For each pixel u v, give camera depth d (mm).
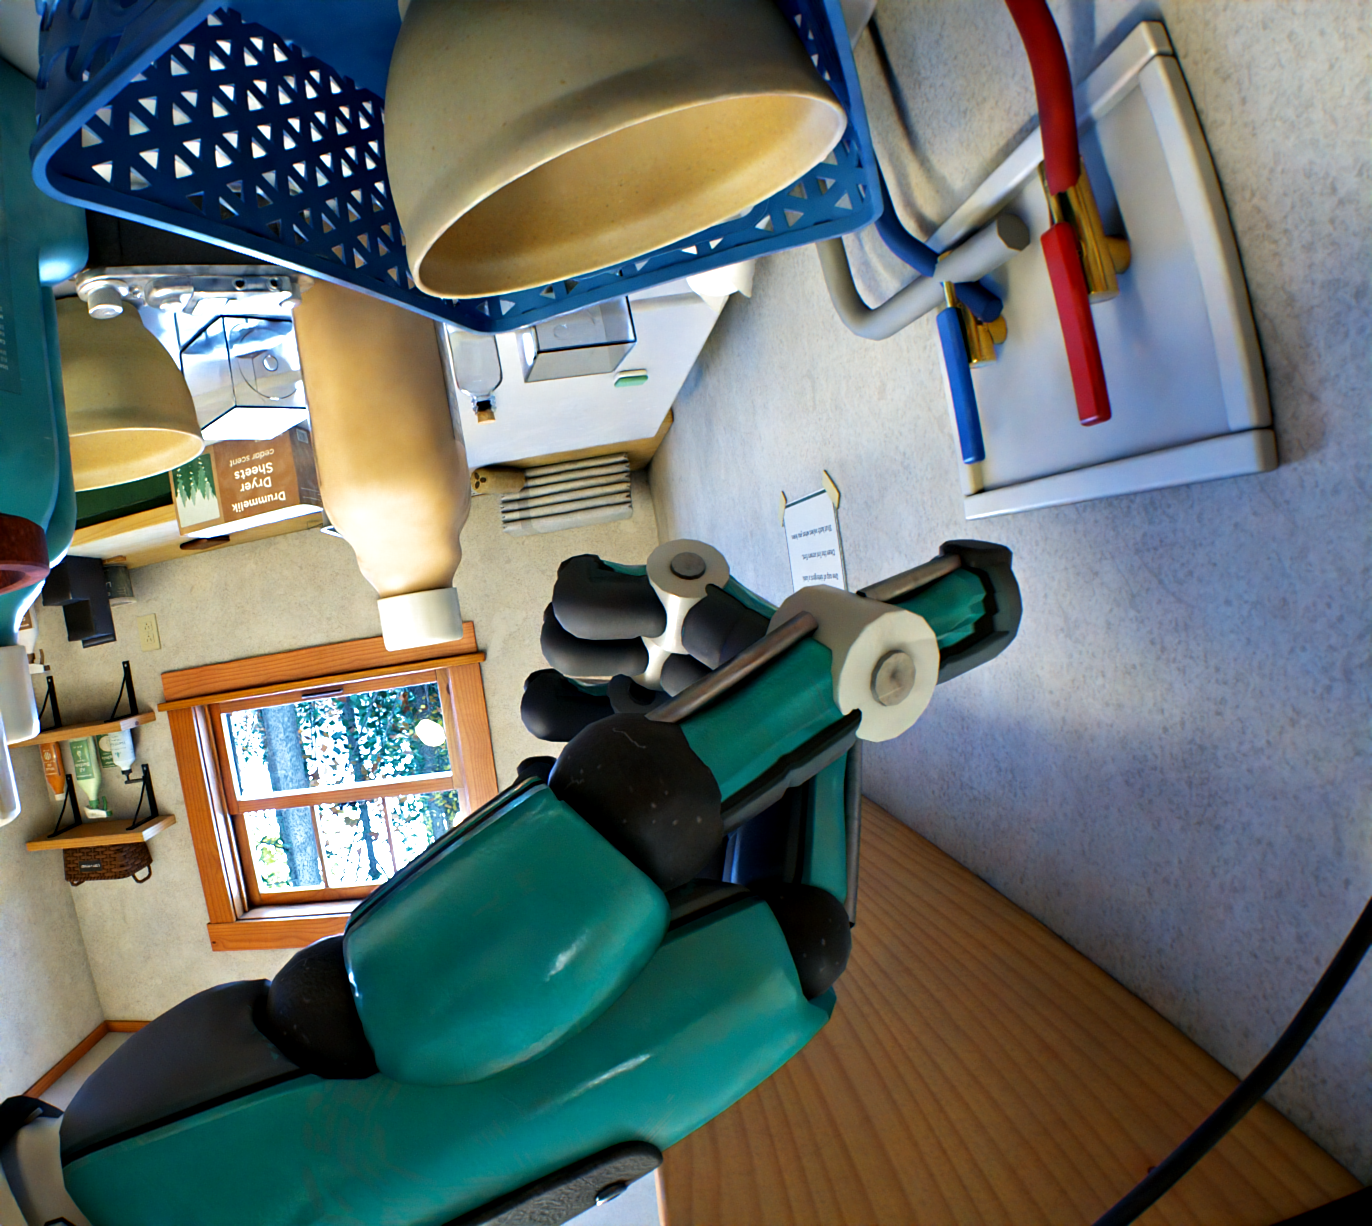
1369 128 111
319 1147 55
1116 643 319
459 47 191
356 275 304
